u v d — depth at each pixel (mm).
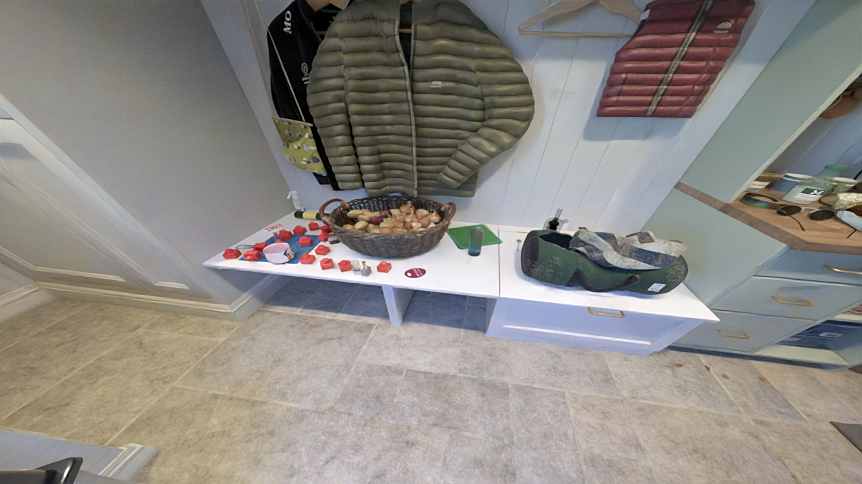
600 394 1015
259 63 1014
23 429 861
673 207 1147
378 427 894
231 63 1054
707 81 831
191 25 908
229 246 1173
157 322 1266
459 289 961
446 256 1156
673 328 974
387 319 1322
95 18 694
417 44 849
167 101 873
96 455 685
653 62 810
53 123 653
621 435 892
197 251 1040
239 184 1176
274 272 1031
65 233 957
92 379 1013
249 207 1245
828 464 836
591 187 1219
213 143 1039
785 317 924
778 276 792
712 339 1074
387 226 1144
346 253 1155
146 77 812
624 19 807
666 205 1192
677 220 1113
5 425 869
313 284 1546
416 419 919
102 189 757
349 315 1339
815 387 1064
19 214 931
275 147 1302
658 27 750
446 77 918
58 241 1030
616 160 1115
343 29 821
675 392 1030
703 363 1148
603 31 833
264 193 1319
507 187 1281
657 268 828
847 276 757
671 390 1037
